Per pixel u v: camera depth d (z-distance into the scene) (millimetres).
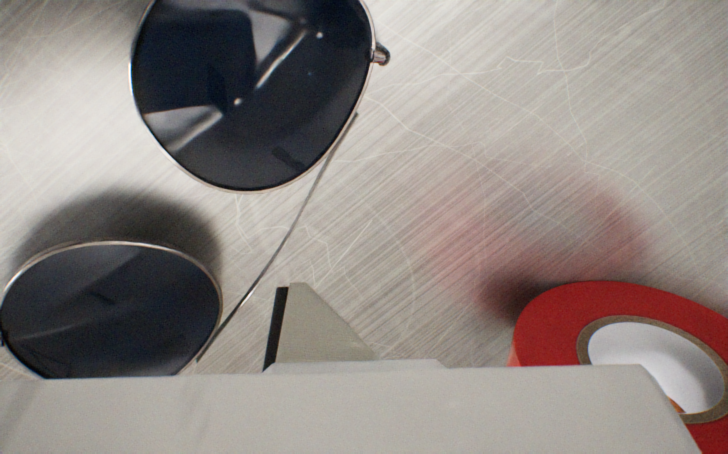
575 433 56
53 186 165
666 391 208
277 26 147
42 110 155
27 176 162
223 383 62
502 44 172
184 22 142
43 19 146
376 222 189
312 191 166
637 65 183
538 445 55
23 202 165
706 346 197
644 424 57
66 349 175
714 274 228
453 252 200
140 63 144
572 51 177
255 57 148
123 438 56
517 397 60
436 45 168
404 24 164
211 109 150
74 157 162
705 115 195
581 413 58
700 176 206
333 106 158
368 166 180
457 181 188
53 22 147
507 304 215
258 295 193
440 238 197
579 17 172
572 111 185
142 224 175
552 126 186
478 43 170
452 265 202
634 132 193
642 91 187
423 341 215
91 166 164
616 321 202
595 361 207
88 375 182
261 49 147
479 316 215
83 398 60
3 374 188
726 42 185
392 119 175
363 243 192
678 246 218
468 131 182
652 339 204
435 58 170
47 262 161
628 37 178
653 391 60
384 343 212
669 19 178
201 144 153
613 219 207
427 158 183
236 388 61
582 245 209
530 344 190
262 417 58
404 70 169
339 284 197
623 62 181
